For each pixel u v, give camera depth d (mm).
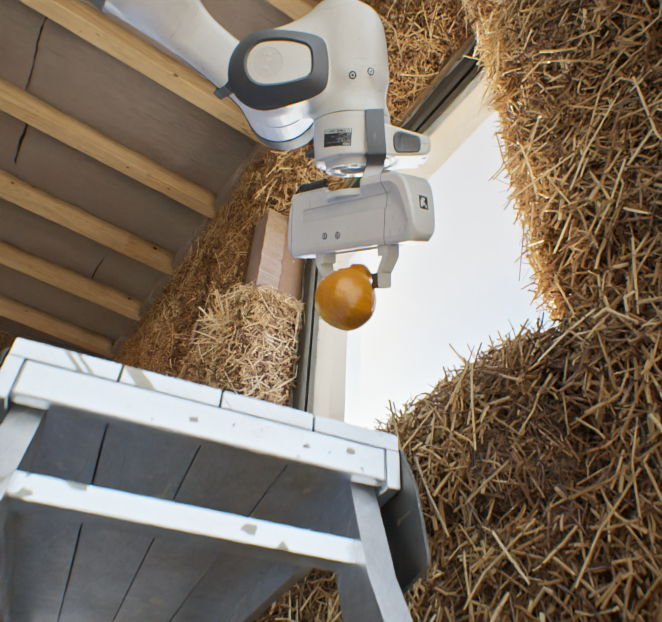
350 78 668
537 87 1107
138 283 4045
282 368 2009
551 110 1012
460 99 1929
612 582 611
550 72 1125
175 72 2706
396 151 677
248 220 2622
